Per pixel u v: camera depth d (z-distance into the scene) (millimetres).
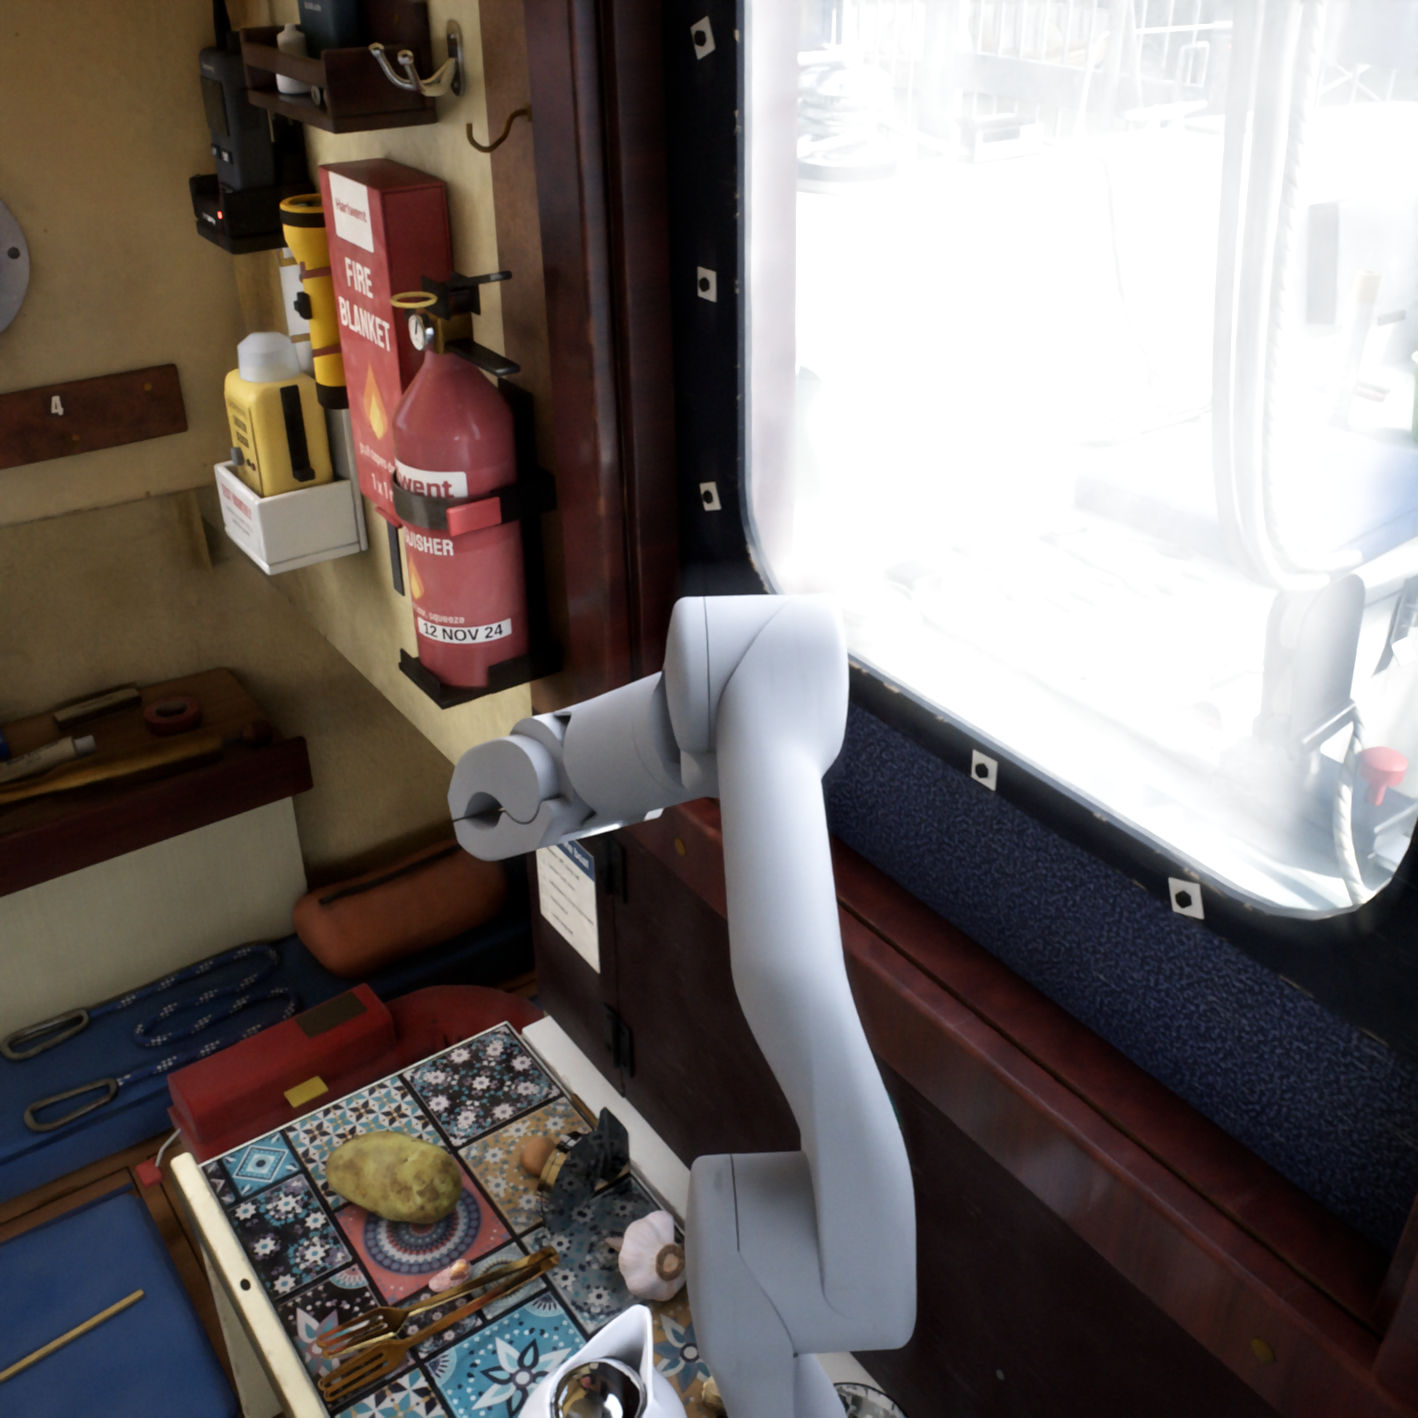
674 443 905
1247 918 642
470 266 998
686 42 788
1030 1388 800
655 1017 1068
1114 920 712
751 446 865
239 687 1864
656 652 961
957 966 793
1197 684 1470
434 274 1013
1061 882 736
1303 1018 632
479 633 1008
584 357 867
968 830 785
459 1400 946
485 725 1221
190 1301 1421
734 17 750
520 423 995
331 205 1039
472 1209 1078
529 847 767
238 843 1801
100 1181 1630
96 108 1193
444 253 1011
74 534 1775
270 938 1887
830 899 525
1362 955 597
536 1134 1140
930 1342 876
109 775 1620
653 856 993
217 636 1902
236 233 1157
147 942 1780
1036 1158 722
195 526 1826
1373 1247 636
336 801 2008
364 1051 1610
